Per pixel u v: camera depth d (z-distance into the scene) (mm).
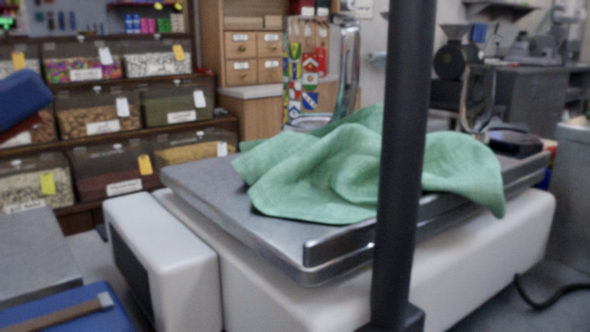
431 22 212
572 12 4554
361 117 422
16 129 251
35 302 323
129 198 448
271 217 325
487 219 390
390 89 227
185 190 390
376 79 3173
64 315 304
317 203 349
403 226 246
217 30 2075
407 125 227
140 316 406
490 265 380
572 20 4617
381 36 3090
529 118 3657
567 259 488
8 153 1478
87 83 1774
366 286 287
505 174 384
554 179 485
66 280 349
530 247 436
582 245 471
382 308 267
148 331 385
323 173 384
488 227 375
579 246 474
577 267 480
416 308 292
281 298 277
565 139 467
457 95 3098
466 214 356
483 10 3833
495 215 332
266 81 2292
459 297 356
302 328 258
